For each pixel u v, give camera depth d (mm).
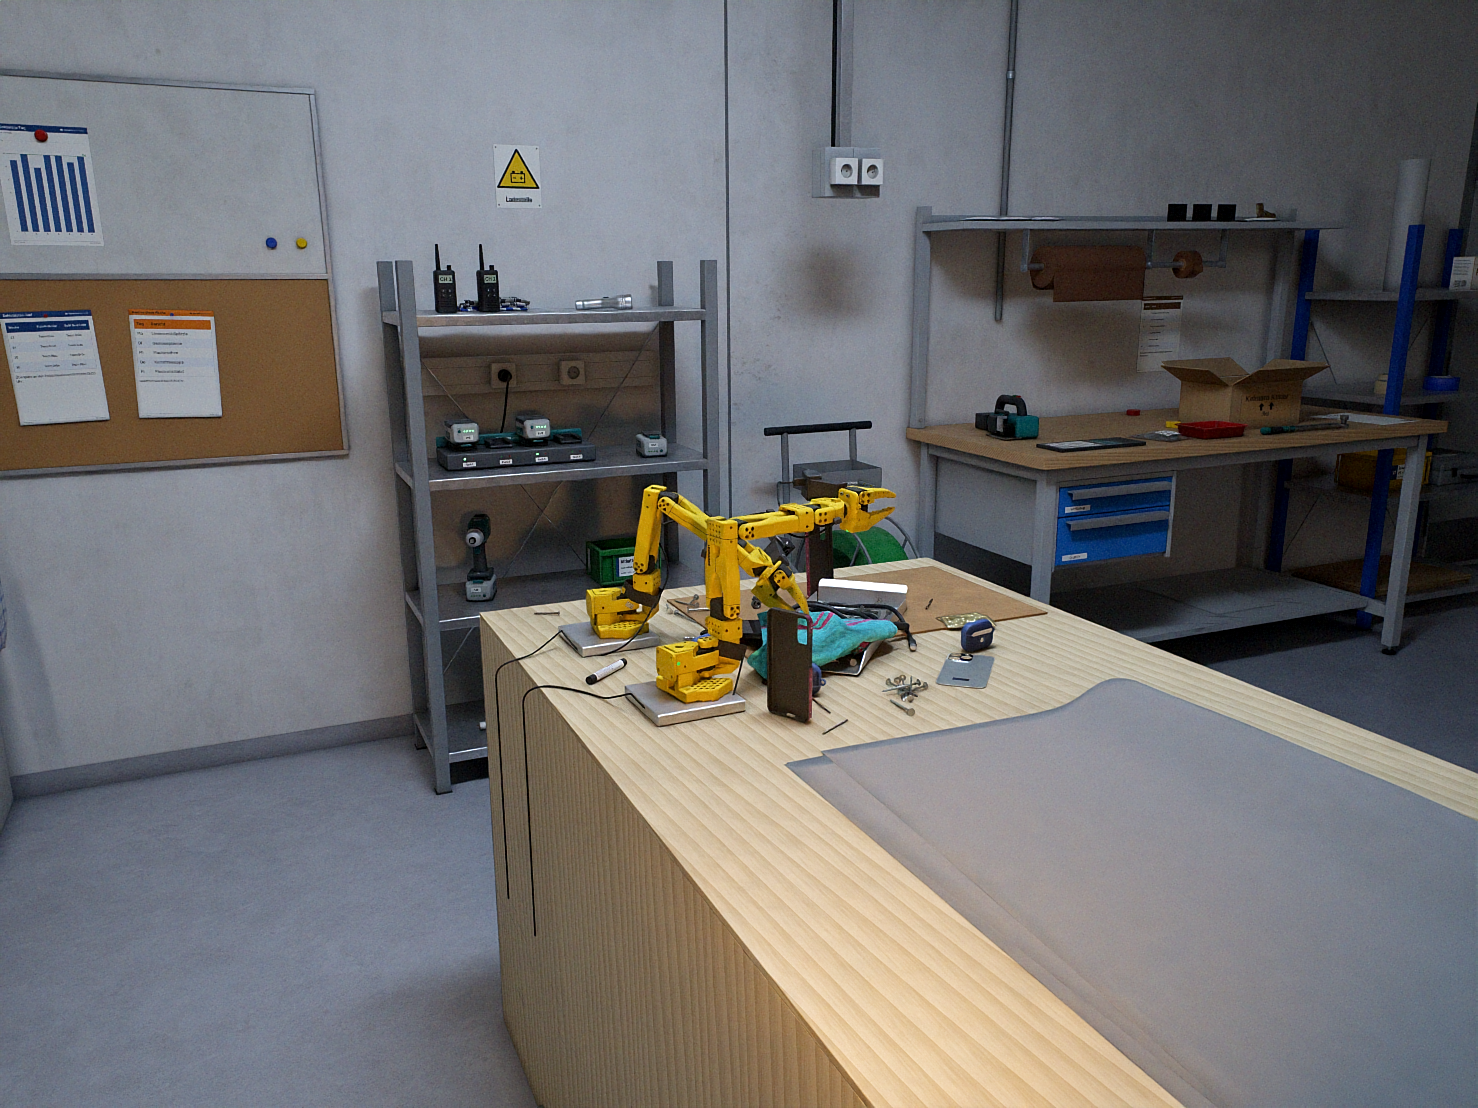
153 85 3135
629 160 3702
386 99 3381
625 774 1462
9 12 2993
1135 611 4449
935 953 1079
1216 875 1209
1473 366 5517
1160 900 1164
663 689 1698
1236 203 4737
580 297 3732
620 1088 1570
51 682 3359
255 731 3616
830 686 1763
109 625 3386
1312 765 1367
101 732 3441
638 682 1787
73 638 3357
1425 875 1178
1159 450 3772
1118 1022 979
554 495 3733
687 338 3909
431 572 3227
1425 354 5373
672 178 3770
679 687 1661
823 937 1105
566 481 3846
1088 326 4573
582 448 3445
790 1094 1032
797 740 1563
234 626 3524
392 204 3447
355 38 3316
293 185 3319
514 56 3496
